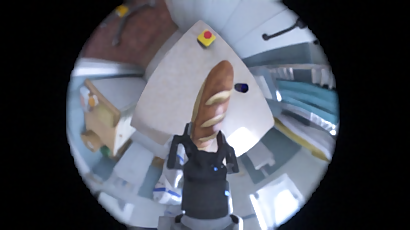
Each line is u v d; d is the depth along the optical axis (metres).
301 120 0.467
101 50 0.561
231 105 0.512
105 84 0.353
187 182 0.083
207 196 0.063
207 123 0.146
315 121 0.239
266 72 0.547
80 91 0.180
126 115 0.493
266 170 0.934
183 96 0.453
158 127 0.525
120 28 0.473
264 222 0.395
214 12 0.264
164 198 0.213
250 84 0.459
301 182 0.409
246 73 0.426
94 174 0.488
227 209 0.053
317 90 0.156
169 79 0.401
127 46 0.695
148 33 0.685
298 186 0.409
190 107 0.488
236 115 0.551
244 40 0.339
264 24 0.168
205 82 0.120
